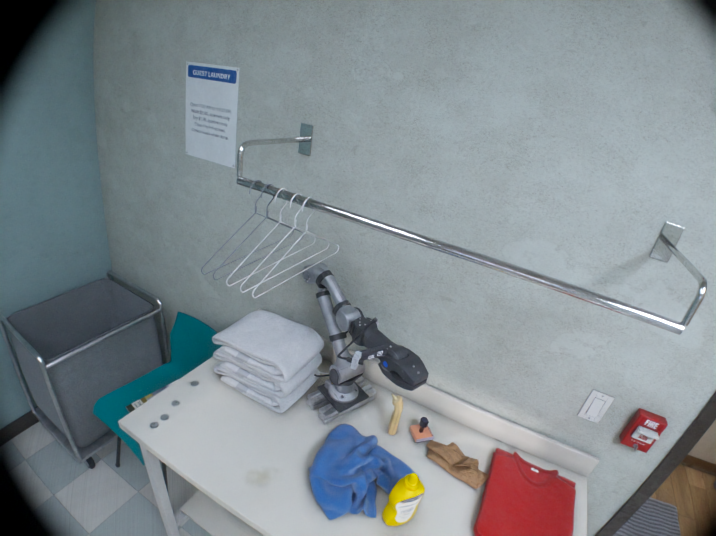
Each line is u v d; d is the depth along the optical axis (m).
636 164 0.846
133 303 1.882
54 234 1.651
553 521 0.970
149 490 1.665
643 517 1.956
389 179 1.132
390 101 1.048
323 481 0.968
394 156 1.100
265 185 0.956
